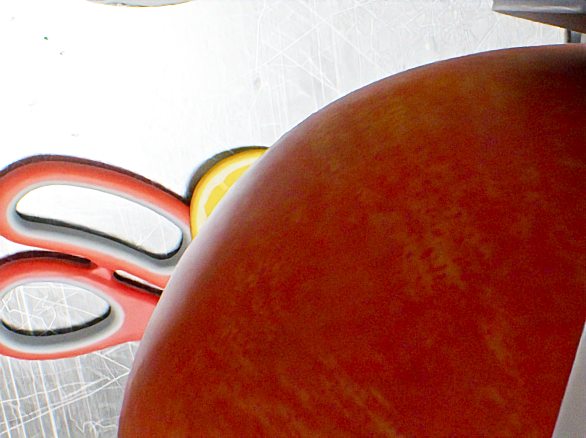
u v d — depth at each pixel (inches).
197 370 3.85
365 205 3.80
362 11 16.61
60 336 16.65
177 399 3.88
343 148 4.07
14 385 16.87
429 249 3.62
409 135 3.92
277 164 4.30
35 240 15.72
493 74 4.09
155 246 16.83
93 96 15.71
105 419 17.60
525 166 3.69
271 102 16.63
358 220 3.78
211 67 16.13
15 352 16.25
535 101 3.89
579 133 3.77
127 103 15.90
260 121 16.68
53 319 16.70
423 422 3.47
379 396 3.51
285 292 3.77
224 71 16.21
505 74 4.07
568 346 3.49
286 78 16.57
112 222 16.46
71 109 15.67
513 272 3.54
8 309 16.41
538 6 3.72
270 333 3.72
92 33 15.40
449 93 4.03
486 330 3.50
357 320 3.60
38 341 16.46
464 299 3.53
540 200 3.62
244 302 3.86
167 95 16.06
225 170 16.43
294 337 3.67
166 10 15.63
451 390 3.47
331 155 4.08
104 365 17.25
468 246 3.59
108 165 16.13
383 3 16.68
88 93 15.67
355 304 3.62
